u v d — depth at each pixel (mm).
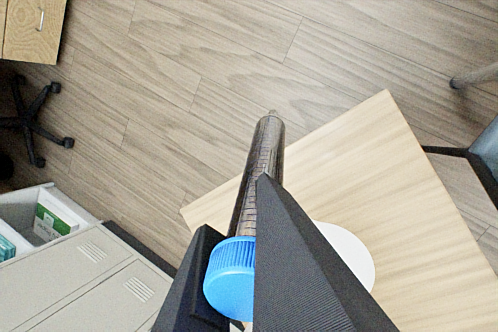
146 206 1615
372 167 408
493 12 905
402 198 400
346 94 1112
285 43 1163
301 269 51
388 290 432
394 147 392
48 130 1808
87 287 1289
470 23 931
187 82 1367
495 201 424
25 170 1976
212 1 1245
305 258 52
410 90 1029
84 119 1671
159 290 1427
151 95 1460
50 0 1422
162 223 1594
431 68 993
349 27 1065
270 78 1213
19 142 1943
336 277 50
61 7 1480
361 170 414
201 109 1366
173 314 76
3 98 1919
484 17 915
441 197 382
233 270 70
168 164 1501
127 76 1495
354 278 61
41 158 1859
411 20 989
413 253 408
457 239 384
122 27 1449
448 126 1006
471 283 388
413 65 1012
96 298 1263
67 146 1710
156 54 1403
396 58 1027
